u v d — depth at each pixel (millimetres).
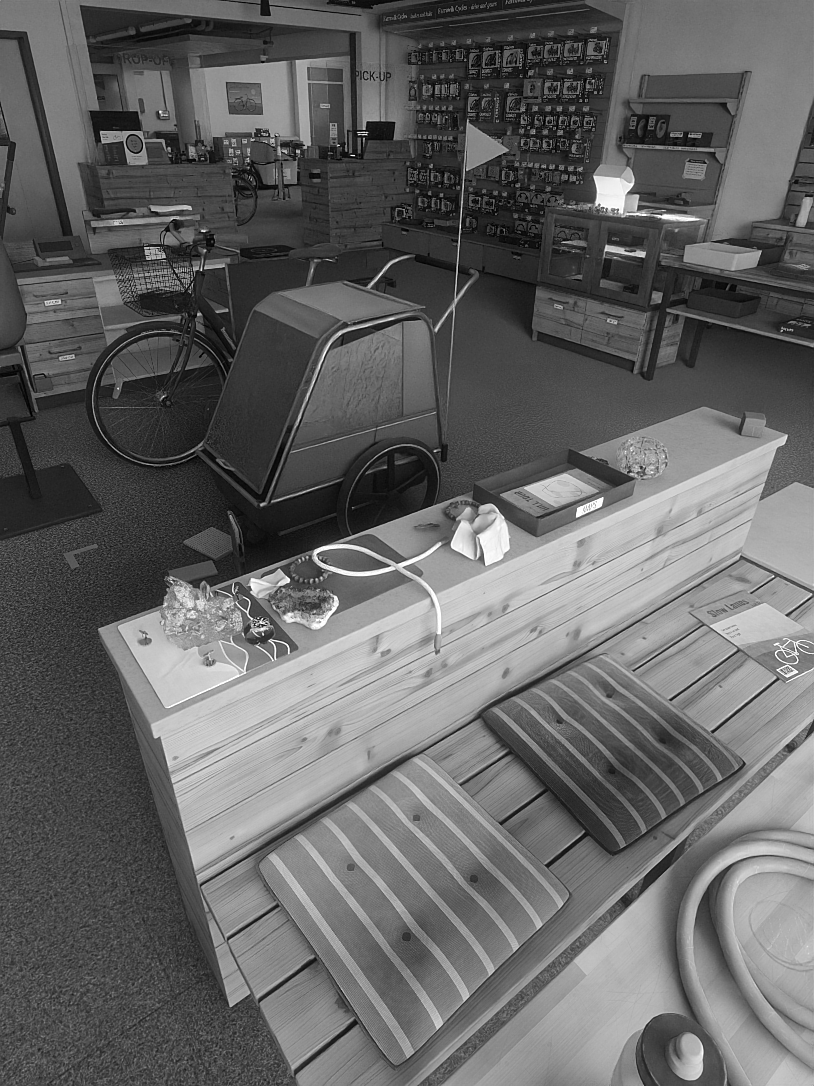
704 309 4286
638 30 6032
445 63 7837
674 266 4184
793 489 2345
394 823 1149
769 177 5552
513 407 4161
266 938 1035
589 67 6436
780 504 2252
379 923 1008
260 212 11967
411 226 8533
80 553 2719
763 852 828
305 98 15240
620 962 741
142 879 1573
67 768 1834
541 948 1029
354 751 1214
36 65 6651
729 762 1288
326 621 1065
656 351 4508
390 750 1284
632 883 1133
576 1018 695
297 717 1078
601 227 4569
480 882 1072
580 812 1194
